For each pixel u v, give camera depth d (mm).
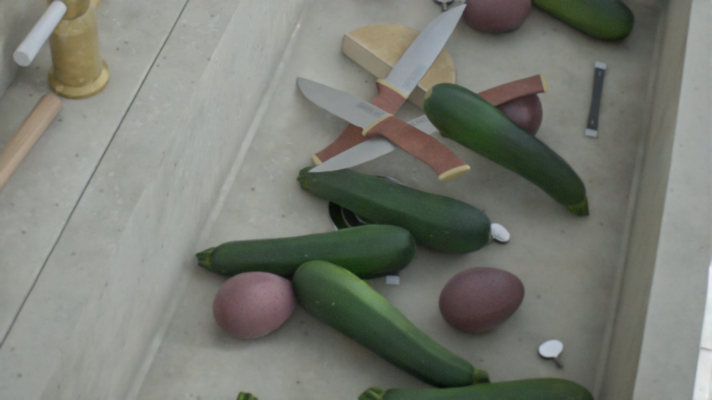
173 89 1110
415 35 1401
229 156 1281
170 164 1089
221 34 1158
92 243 995
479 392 1079
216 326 1171
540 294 1201
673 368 922
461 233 1192
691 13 1192
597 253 1235
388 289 1203
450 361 1109
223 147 1250
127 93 1105
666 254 996
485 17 1409
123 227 1006
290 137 1332
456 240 1195
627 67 1412
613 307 1189
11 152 1016
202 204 1221
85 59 1077
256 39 1280
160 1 1186
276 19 1343
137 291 1077
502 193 1286
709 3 1202
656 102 1322
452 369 1105
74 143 1065
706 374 1957
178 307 1185
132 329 1086
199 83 1120
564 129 1347
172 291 1185
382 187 1227
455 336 1168
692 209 1027
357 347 1158
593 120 1347
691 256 994
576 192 1243
